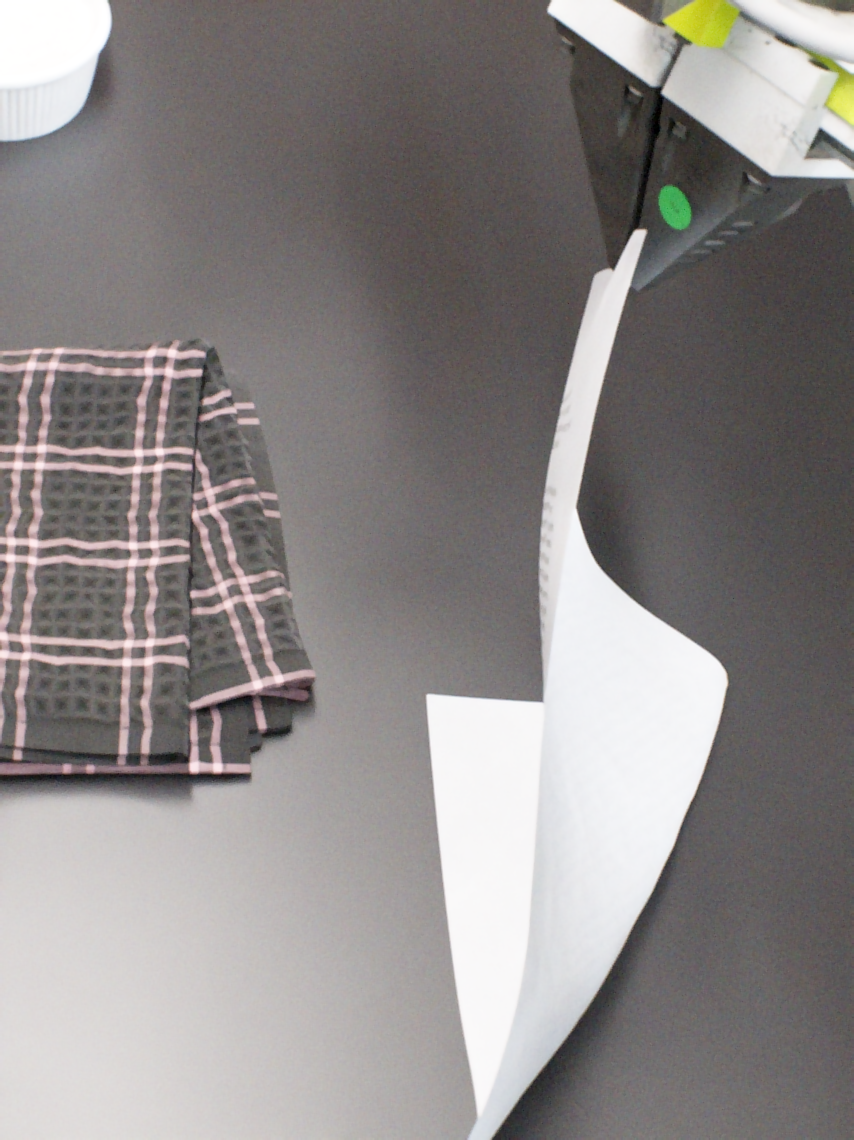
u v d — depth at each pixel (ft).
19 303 3.057
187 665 2.640
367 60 3.412
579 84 2.176
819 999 2.545
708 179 2.088
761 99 2.011
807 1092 2.474
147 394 2.861
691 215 2.126
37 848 2.570
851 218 3.305
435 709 2.686
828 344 3.148
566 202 3.266
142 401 2.858
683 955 2.565
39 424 2.833
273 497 2.865
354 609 2.808
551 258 3.196
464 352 3.075
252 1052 2.447
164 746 2.590
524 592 2.847
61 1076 2.407
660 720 2.659
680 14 2.014
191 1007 2.472
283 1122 2.401
